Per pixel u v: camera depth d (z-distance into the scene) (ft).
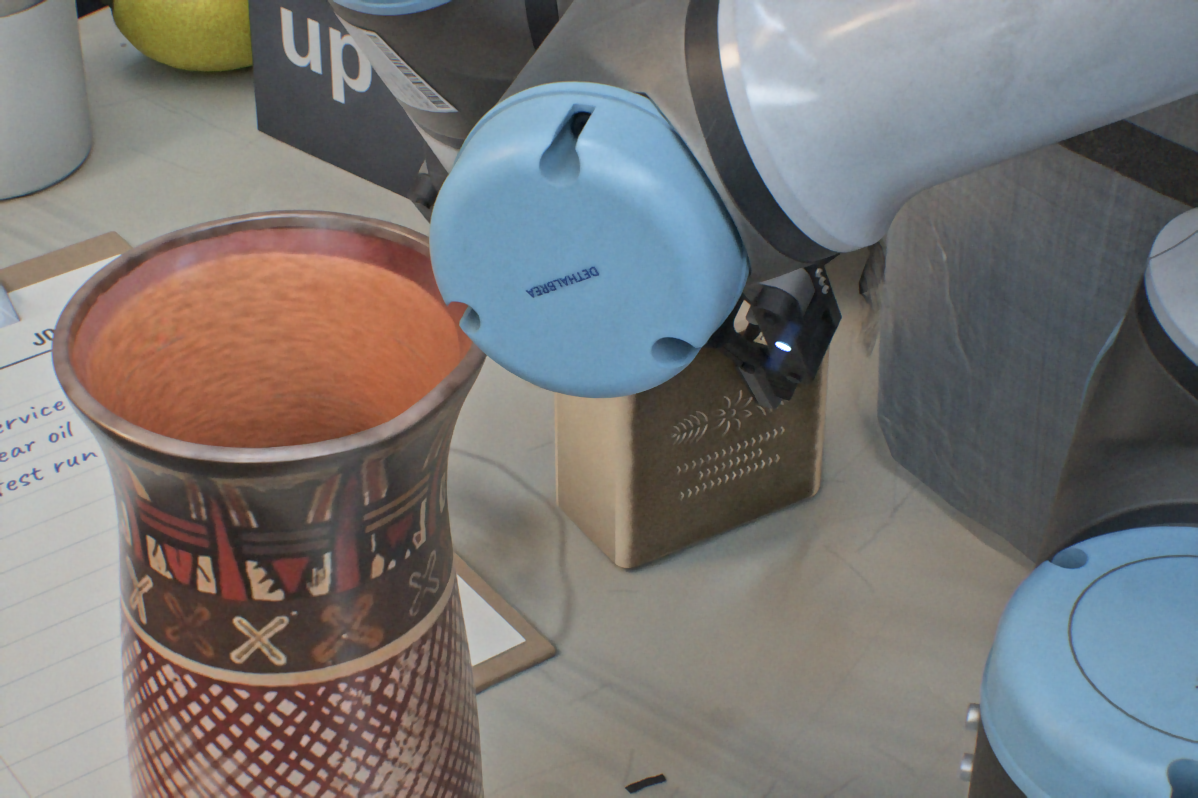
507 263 1.600
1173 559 1.741
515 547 2.868
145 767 2.073
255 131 3.638
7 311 3.201
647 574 2.832
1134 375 1.944
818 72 1.540
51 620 2.731
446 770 2.091
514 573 2.830
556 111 1.573
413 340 2.026
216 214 3.450
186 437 2.083
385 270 2.035
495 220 1.584
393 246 2.028
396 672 1.991
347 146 3.518
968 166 1.561
